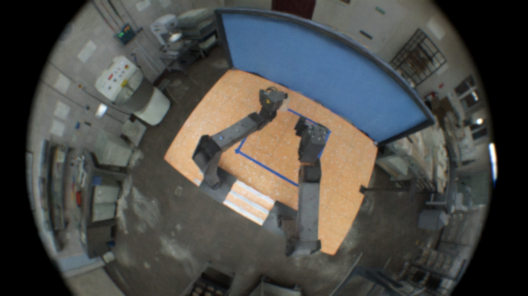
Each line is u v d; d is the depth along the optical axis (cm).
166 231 151.9
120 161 145.6
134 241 143.2
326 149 83.8
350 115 83.6
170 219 156.2
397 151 101.1
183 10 126.0
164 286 124.8
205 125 88.2
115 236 140.4
